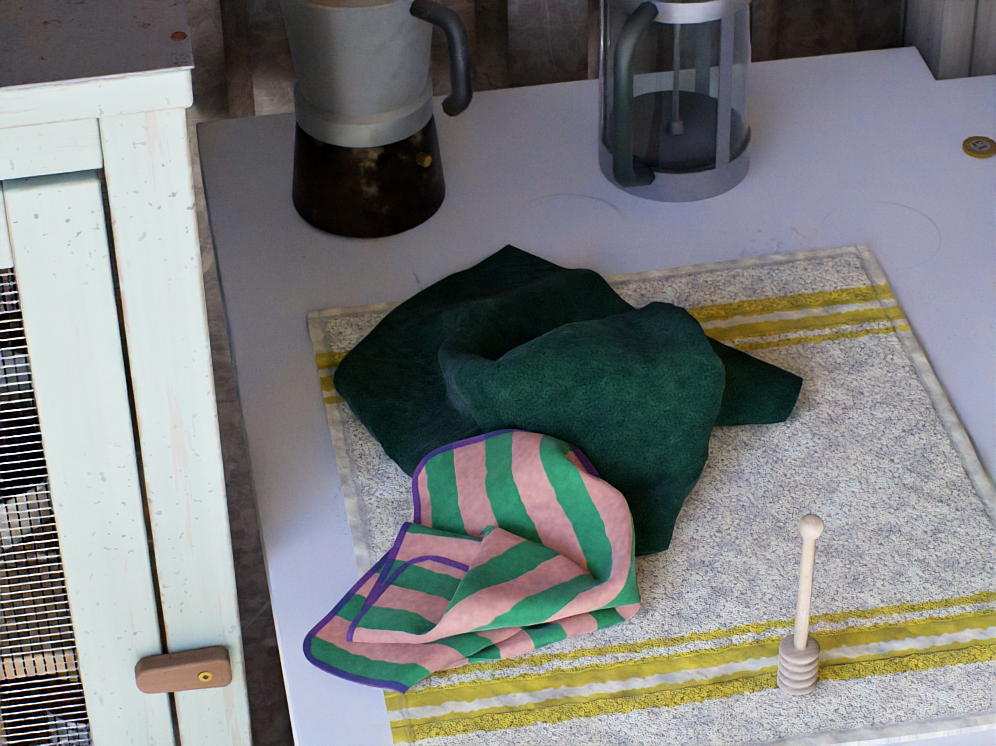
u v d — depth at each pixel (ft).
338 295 5.261
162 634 4.802
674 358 4.700
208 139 5.729
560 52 6.011
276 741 7.200
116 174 3.995
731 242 5.378
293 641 4.474
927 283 5.253
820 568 4.569
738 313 5.161
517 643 4.404
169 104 3.841
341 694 4.370
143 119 3.944
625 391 4.682
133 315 4.160
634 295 5.217
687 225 5.430
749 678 4.359
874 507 4.695
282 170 5.625
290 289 5.281
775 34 6.156
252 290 5.281
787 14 6.149
